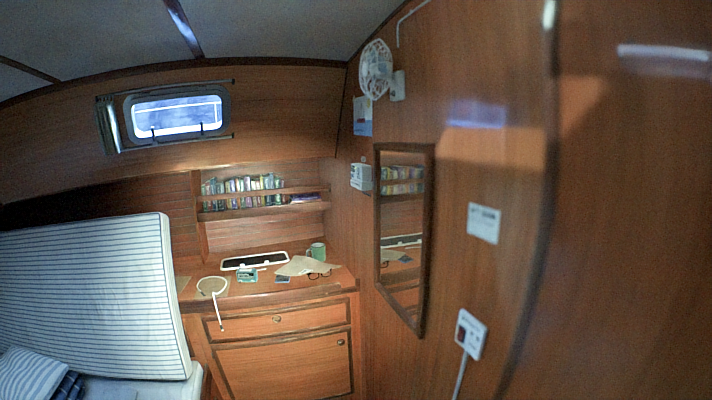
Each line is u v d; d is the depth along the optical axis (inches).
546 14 7.82
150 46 25.15
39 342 22.33
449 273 24.12
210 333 42.30
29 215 35.96
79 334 27.24
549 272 9.85
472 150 19.90
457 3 18.08
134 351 31.03
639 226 6.20
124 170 38.06
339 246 62.35
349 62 44.04
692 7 2.27
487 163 18.55
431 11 21.48
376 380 46.66
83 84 24.85
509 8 13.63
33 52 11.65
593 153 7.64
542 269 10.10
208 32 26.69
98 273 30.90
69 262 28.78
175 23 22.02
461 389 22.37
